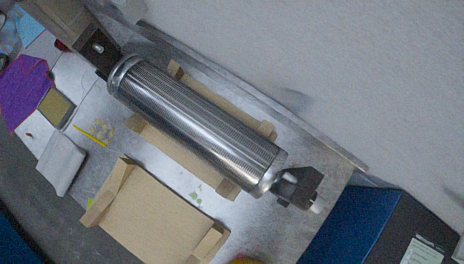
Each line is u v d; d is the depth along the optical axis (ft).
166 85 1.595
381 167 1.590
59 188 1.825
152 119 1.611
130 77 1.584
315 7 0.757
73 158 1.867
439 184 1.175
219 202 1.922
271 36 1.095
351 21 0.708
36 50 2.161
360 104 1.113
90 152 1.983
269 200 1.925
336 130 1.576
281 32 1.018
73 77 2.106
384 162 1.485
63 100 2.004
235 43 1.378
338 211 2.446
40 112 1.975
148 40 2.162
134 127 1.788
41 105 1.995
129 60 1.628
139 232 1.812
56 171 1.928
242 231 1.883
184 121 1.538
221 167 1.553
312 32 0.890
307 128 1.790
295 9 0.830
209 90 2.008
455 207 1.239
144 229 1.817
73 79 2.102
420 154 1.085
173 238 1.808
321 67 1.066
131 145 1.996
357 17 0.675
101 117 2.037
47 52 2.152
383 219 1.630
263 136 1.649
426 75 0.663
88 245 4.579
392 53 0.701
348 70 0.952
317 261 2.137
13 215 4.632
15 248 3.771
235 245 1.863
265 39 1.150
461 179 0.959
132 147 1.993
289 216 1.903
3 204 4.670
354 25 0.715
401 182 1.561
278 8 0.882
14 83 2.098
